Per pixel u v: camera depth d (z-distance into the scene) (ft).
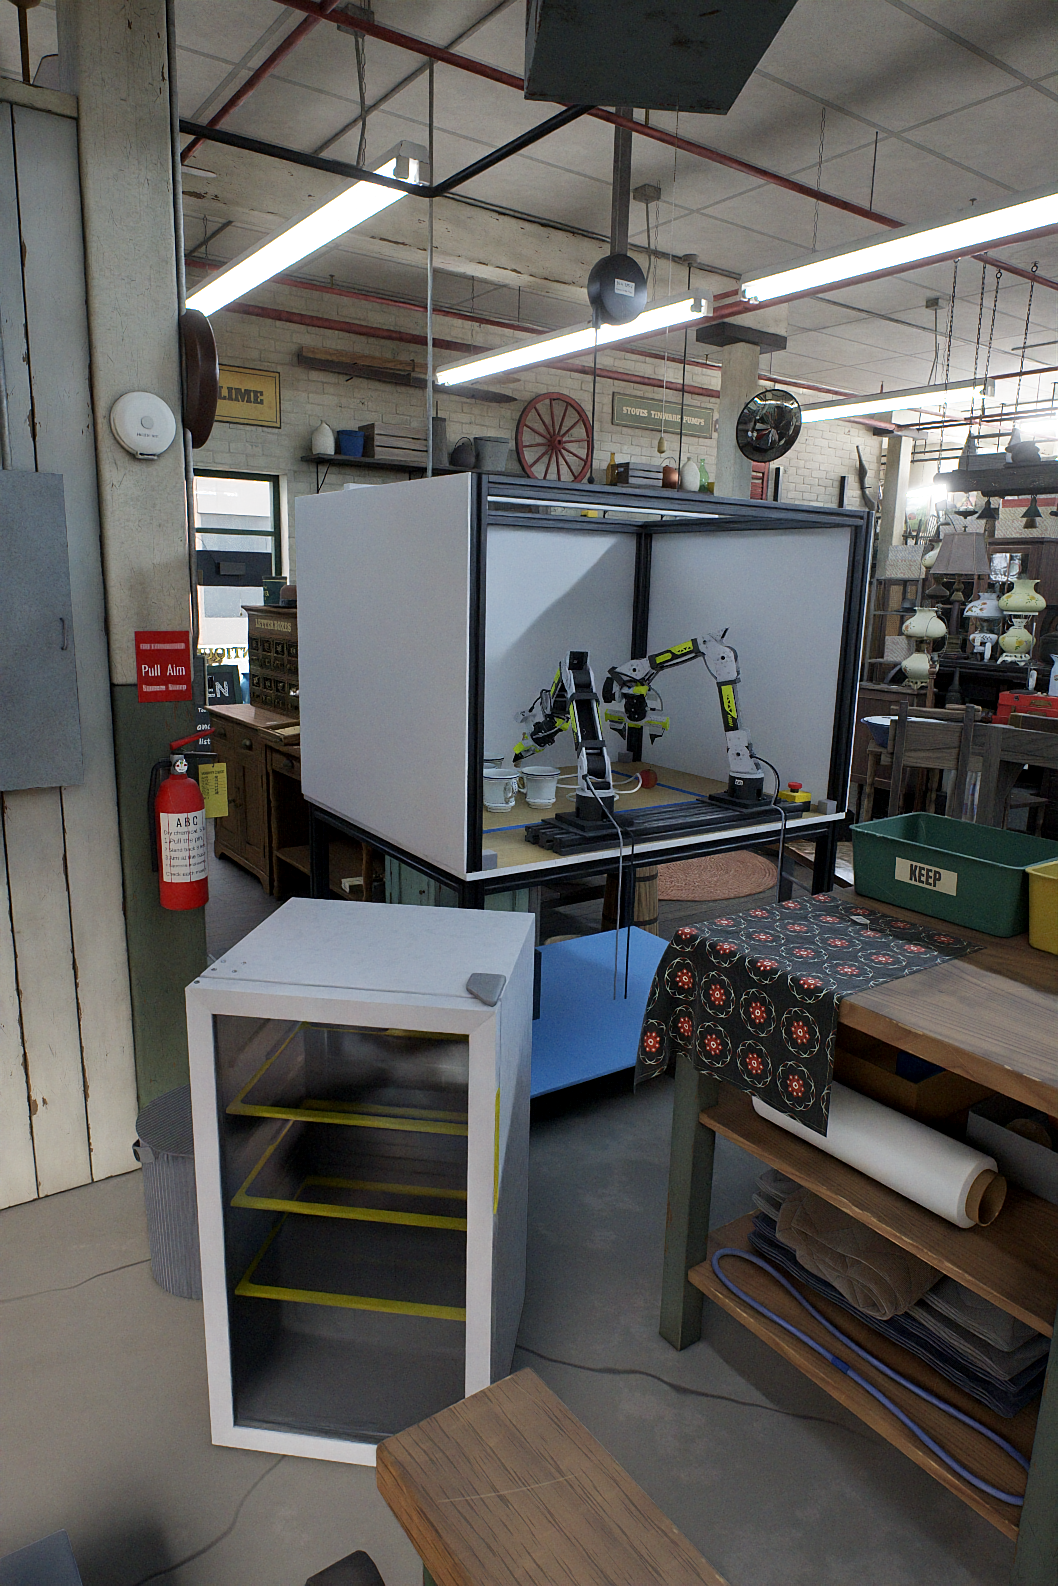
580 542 10.835
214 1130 5.131
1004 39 11.470
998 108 13.135
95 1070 7.816
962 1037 4.604
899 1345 5.695
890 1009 4.894
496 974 5.159
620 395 27.406
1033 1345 5.179
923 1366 5.542
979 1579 4.954
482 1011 4.803
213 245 19.609
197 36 11.898
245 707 16.784
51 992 7.510
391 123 14.119
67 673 6.828
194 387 7.048
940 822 7.042
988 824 7.245
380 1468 1.689
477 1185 5.008
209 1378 5.475
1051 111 13.160
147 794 7.553
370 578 7.863
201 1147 5.163
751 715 10.241
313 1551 5.020
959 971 5.407
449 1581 1.511
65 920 7.471
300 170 15.356
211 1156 5.167
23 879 7.245
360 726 8.299
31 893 7.295
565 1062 8.637
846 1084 6.198
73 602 7.090
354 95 13.310
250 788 15.674
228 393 21.404
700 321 19.498
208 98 13.477
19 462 6.728
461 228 17.079
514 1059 5.575
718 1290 6.114
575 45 5.861
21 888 7.249
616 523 10.897
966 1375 5.336
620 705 11.587
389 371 23.205
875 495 34.548
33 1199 7.722
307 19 9.528
